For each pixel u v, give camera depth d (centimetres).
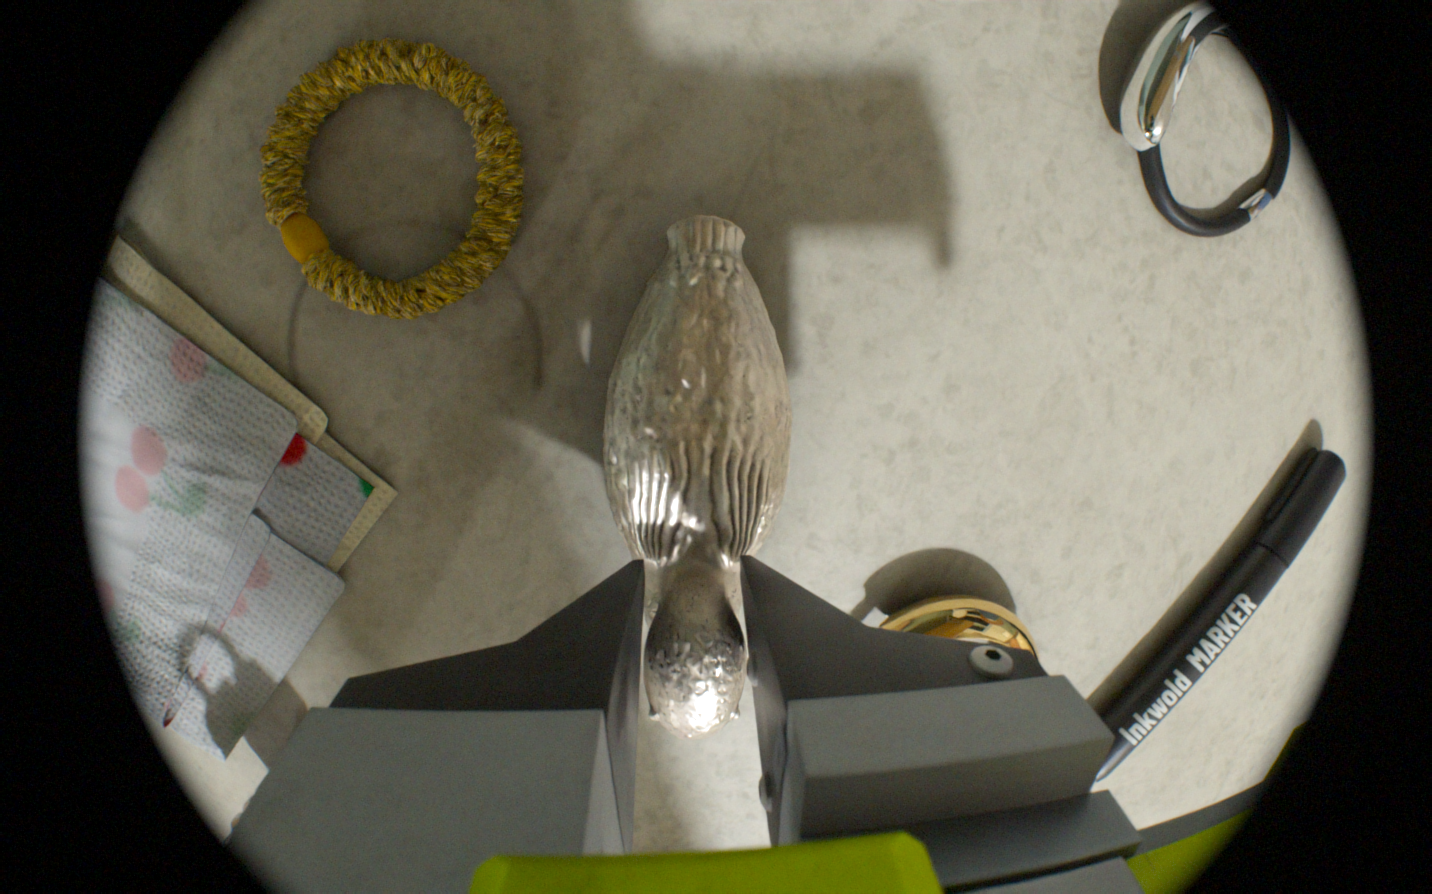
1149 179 14.0
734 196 13.6
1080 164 14.1
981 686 6.9
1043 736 6.1
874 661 7.7
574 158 13.1
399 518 14.5
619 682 8.0
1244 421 16.1
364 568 14.6
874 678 7.4
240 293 12.9
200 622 13.6
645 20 12.5
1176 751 18.7
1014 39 13.3
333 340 13.4
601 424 14.4
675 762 16.7
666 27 12.6
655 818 17.1
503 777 5.6
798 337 14.4
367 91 12.3
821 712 6.6
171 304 12.5
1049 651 17.0
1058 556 16.3
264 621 14.2
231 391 12.9
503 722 6.3
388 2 11.9
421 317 13.5
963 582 16.2
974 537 16.0
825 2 12.8
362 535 14.3
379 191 12.8
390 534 14.5
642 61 12.7
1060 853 5.6
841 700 6.7
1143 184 14.3
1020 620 15.4
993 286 14.5
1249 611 15.8
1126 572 16.7
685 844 17.4
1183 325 15.2
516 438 14.3
